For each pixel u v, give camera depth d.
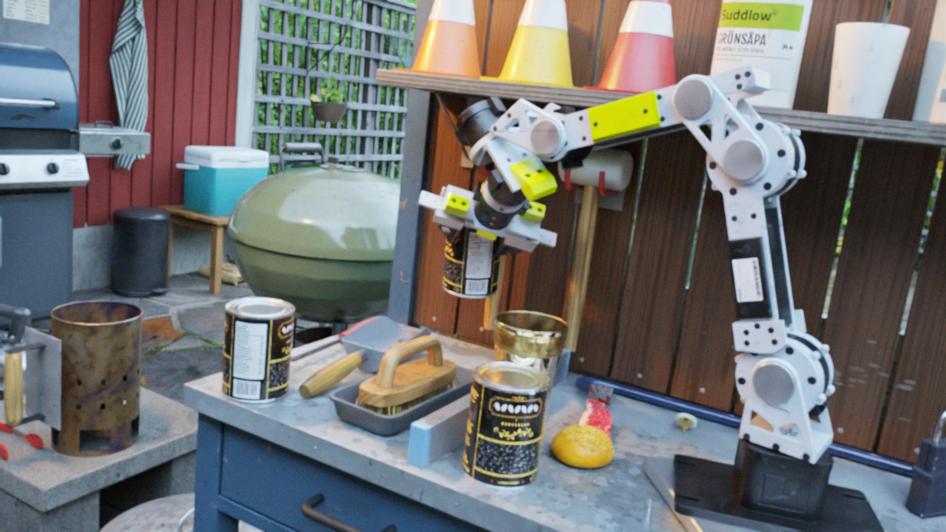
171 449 1.634
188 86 4.456
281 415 0.953
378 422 0.916
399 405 0.960
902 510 0.891
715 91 0.786
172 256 4.596
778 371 0.770
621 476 0.895
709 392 1.143
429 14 1.287
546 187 0.937
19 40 3.564
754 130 0.773
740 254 0.787
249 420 0.962
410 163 1.341
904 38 0.874
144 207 4.109
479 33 1.259
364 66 6.088
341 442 0.900
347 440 0.906
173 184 4.497
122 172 4.189
